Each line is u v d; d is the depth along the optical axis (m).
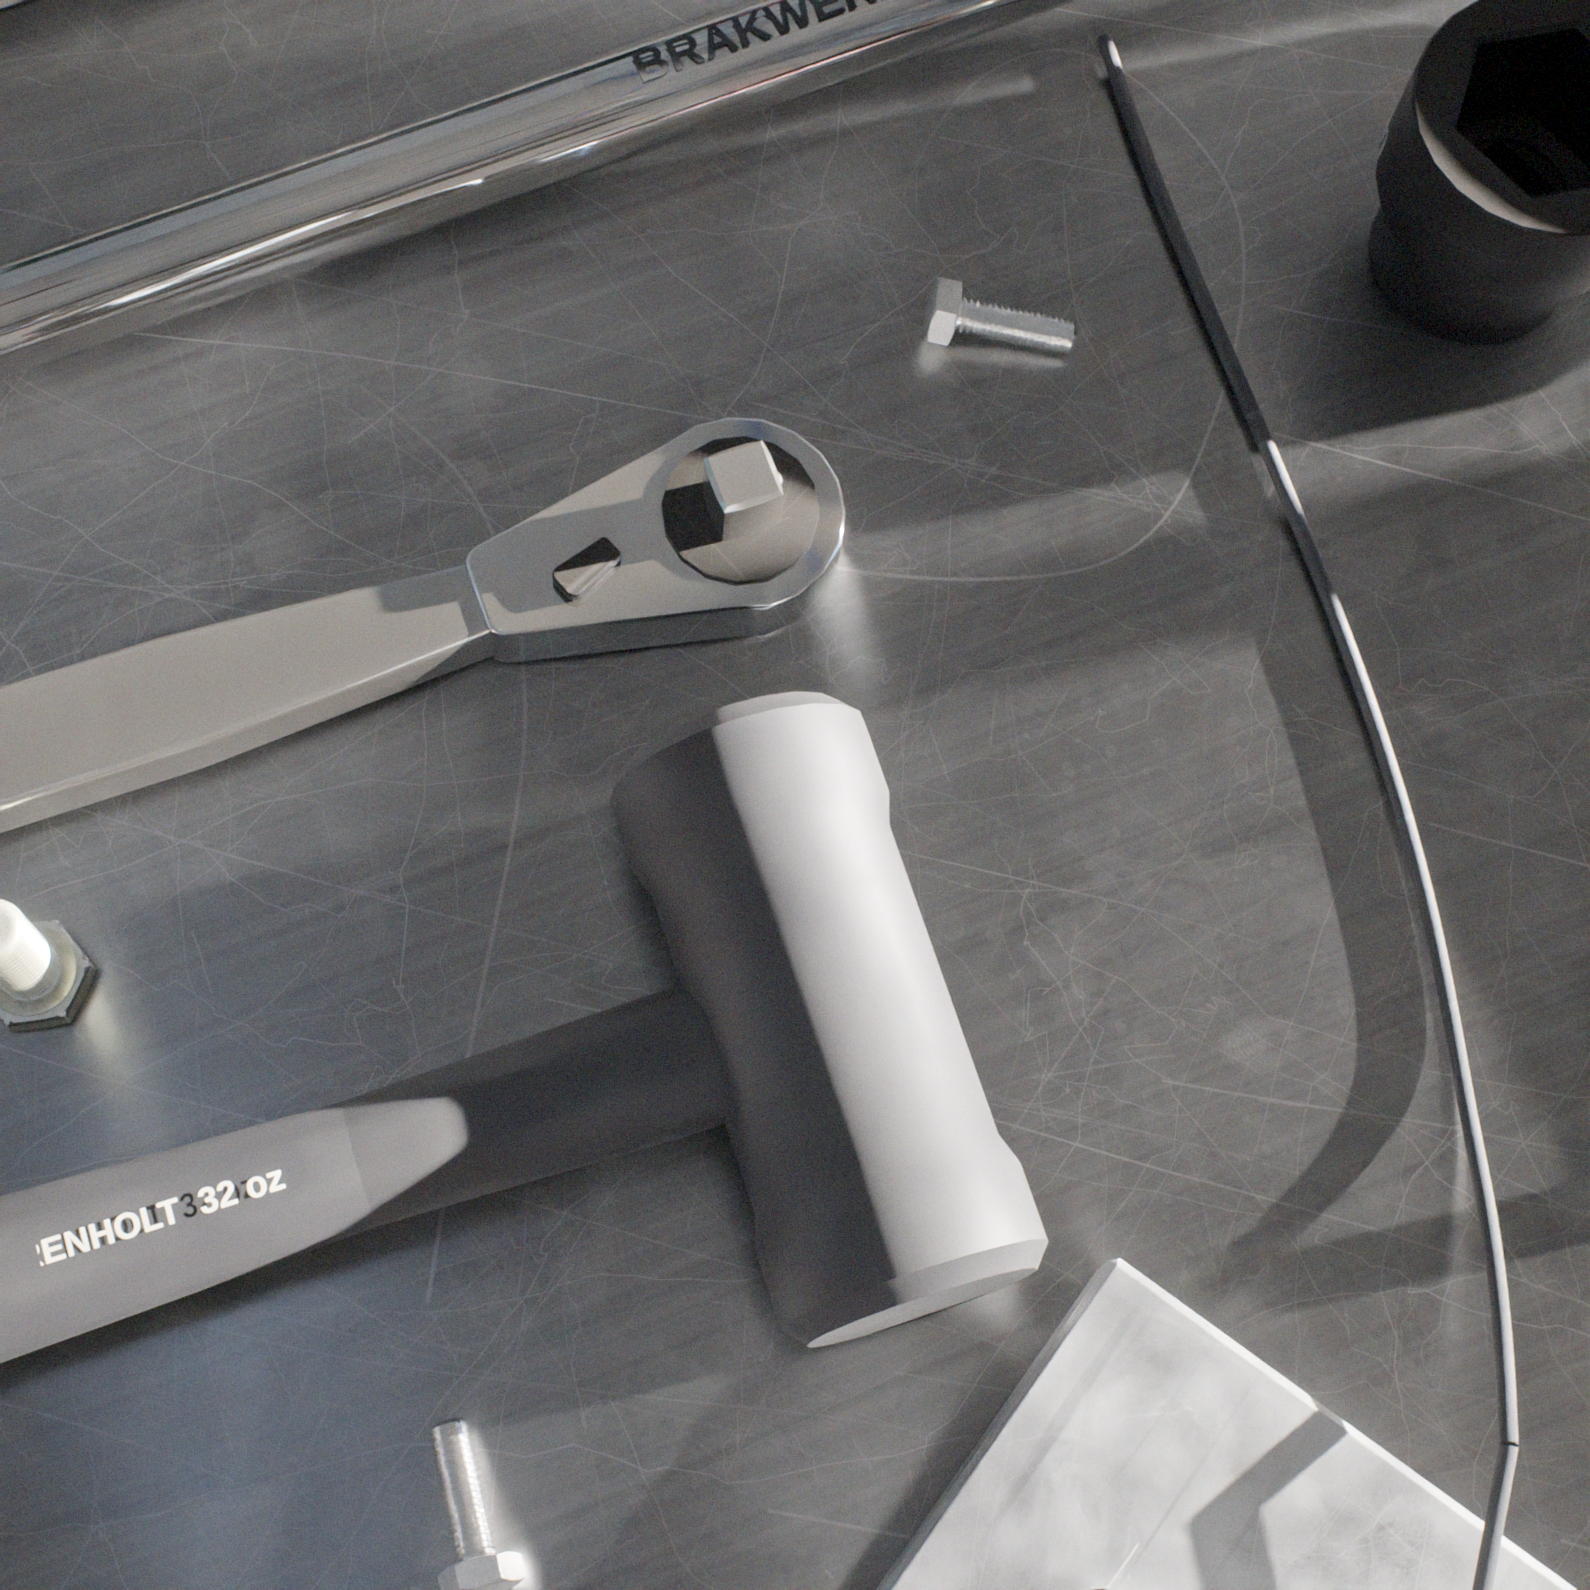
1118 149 0.546
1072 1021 0.490
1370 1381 0.472
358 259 0.533
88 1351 0.467
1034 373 0.530
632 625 0.496
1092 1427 0.452
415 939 0.491
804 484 0.502
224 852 0.495
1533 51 0.500
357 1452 0.463
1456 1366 0.473
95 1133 0.478
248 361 0.525
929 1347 0.471
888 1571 0.457
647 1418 0.466
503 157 0.516
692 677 0.508
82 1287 0.443
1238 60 0.553
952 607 0.514
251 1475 0.461
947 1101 0.442
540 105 0.516
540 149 0.517
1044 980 0.492
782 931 0.446
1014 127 0.547
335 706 0.494
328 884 0.494
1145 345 0.533
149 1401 0.464
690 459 0.503
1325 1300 0.476
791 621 0.509
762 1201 0.447
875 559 0.517
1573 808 0.506
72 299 0.502
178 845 0.495
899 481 0.522
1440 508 0.524
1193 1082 0.487
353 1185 0.448
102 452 0.518
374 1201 0.449
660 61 0.519
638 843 0.463
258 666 0.489
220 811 0.497
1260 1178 0.482
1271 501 0.523
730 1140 0.482
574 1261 0.474
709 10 0.553
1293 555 0.520
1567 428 0.530
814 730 0.457
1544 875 0.501
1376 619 0.516
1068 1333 0.456
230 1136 0.454
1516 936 0.498
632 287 0.533
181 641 0.490
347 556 0.514
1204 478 0.524
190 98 0.543
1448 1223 0.481
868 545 0.518
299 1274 0.472
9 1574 0.455
